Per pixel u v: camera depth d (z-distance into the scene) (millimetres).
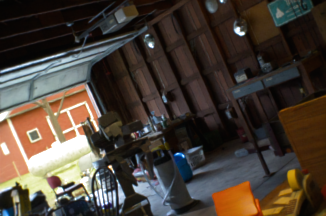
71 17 6028
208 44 7941
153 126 7704
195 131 7983
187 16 8070
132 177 1254
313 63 6303
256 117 7727
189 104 8663
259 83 6633
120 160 1260
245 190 1207
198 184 5850
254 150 4890
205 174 6266
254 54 7263
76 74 9203
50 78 8713
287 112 1463
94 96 9637
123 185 1664
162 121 7441
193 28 8062
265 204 1553
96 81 9840
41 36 6365
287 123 1472
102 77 10005
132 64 9488
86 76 9482
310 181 1340
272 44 7022
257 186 4608
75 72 9144
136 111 9884
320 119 1403
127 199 1653
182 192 4923
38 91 8683
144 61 9070
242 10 7199
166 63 8795
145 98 9472
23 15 4906
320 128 1412
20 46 6157
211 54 7965
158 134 7339
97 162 8406
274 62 6875
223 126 8183
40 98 8798
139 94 9559
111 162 1275
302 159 1479
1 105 8192
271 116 7510
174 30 8385
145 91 9474
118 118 1404
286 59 6862
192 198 5015
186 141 8362
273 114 7471
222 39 7702
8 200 6998
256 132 7008
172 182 4879
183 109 8871
